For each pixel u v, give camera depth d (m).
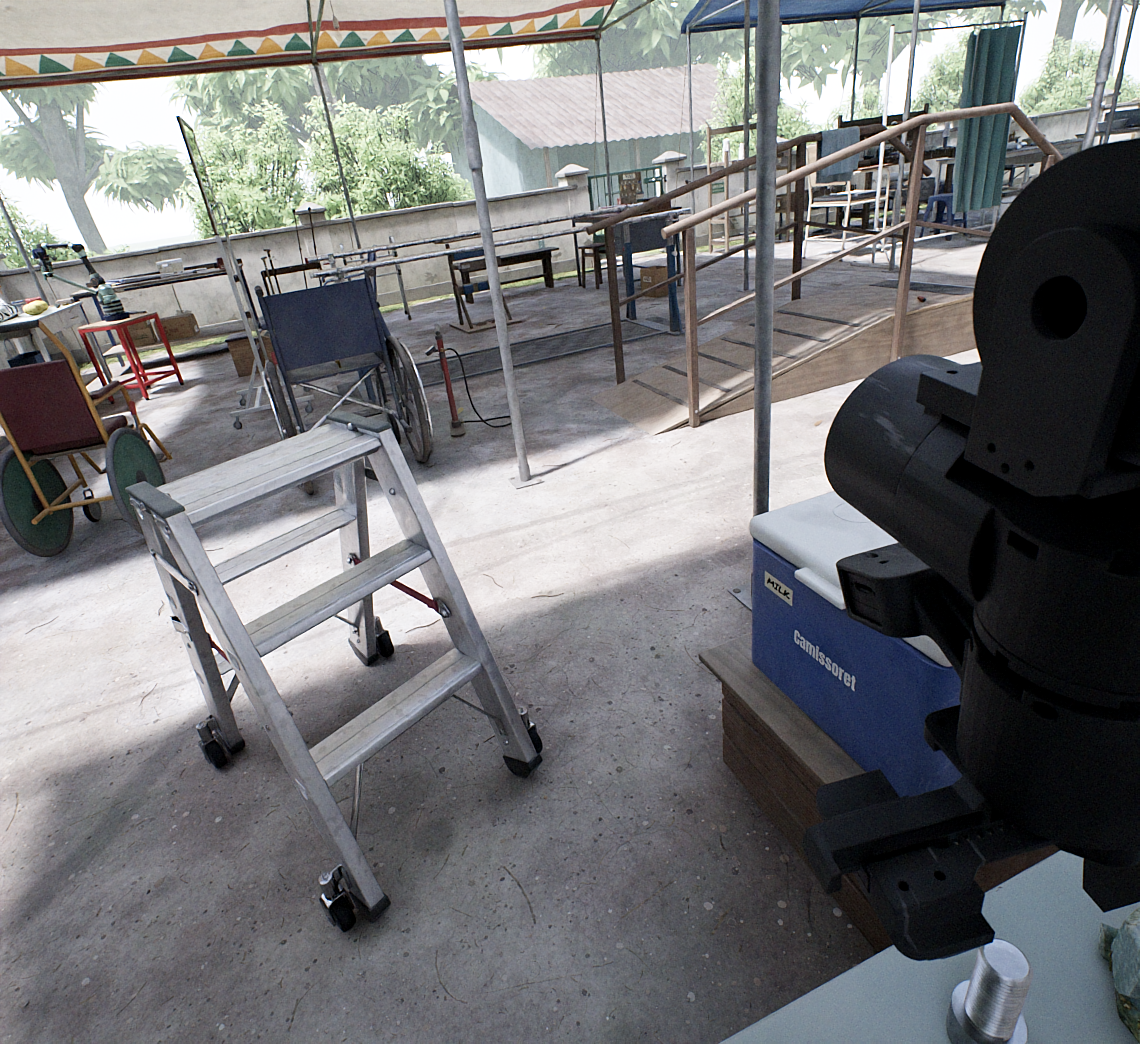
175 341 6.519
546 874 1.214
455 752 1.510
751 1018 0.970
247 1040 1.033
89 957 1.188
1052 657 0.169
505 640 1.860
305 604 1.167
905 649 0.838
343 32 6.362
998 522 0.173
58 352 7.345
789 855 1.186
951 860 0.208
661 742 1.457
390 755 1.528
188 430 4.303
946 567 0.195
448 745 1.532
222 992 1.103
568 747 1.479
